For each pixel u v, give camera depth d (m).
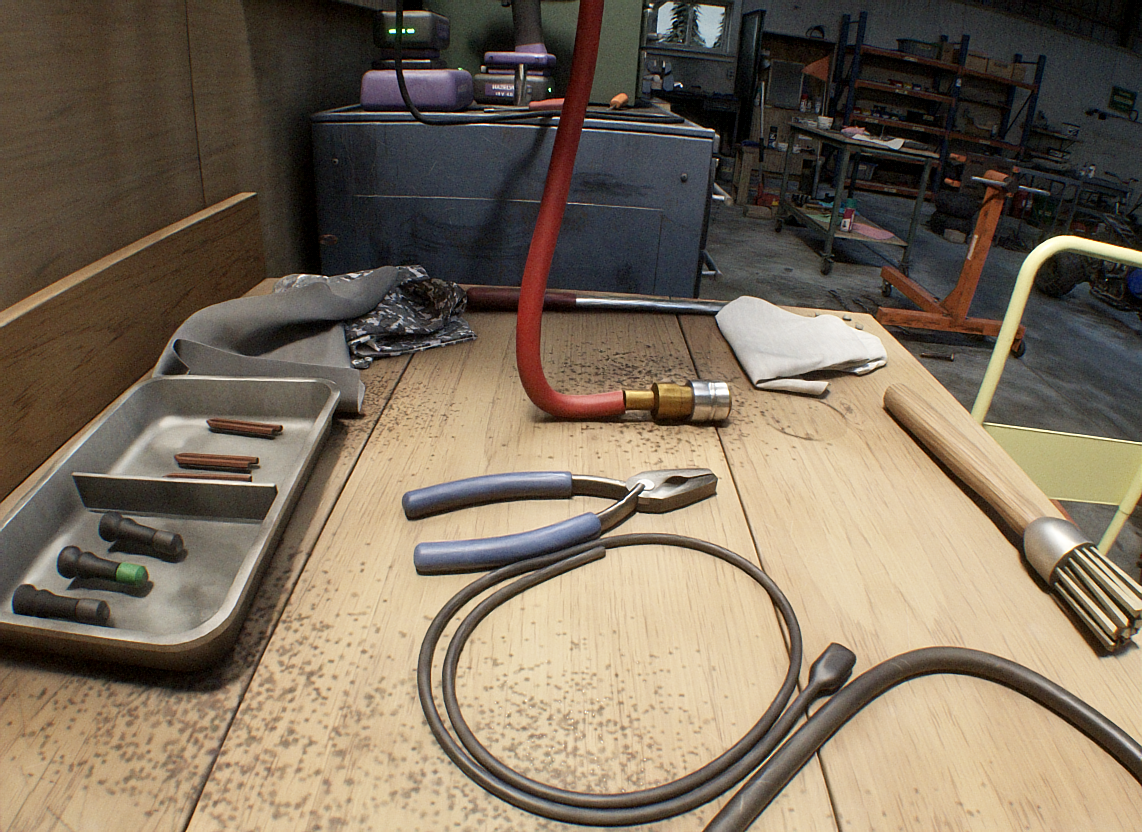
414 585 0.276
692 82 6.908
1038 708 0.222
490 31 0.964
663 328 0.558
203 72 0.483
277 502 0.272
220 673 0.223
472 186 0.710
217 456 0.336
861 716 0.224
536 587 0.281
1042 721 0.216
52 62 0.310
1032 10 6.349
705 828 0.179
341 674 0.231
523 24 0.871
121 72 0.378
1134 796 0.180
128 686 0.210
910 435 0.420
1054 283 3.689
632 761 0.208
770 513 0.337
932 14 6.353
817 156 5.109
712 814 0.190
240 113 0.560
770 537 0.320
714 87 6.928
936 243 4.842
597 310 0.587
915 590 0.287
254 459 0.337
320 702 0.218
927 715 0.223
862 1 6.350
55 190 0.335
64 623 0.197
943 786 0.195
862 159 7.052
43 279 0.335
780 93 6.795
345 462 0.355
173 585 0.258
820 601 0.280
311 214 0.772
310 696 0.220
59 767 0.175
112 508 0.291
